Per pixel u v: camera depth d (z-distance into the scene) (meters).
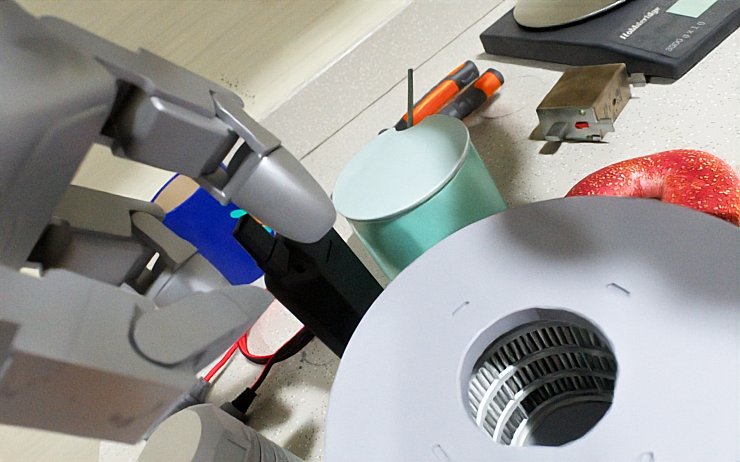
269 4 0.496
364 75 0.553
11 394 0.092
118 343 0.099
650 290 0.137
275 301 0.400
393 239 0.280
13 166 0.094
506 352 0.192
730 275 0.128
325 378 0.312
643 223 0.154
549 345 0.193
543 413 0.219
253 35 0.503
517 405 0.208
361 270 0.251
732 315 0.121
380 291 0.264
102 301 0.104
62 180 0.118
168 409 0.106
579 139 0.340
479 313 0.163
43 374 0.091
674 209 0.151
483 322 0.160
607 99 0.320
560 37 0.399
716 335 0.120
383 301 0.192
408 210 0.263
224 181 0.163
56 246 0.155
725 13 0.326
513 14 0.477
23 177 0.099
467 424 0.138
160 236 0.173
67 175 0.118
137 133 0.131
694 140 0.287
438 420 0.144
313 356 0.332
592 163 0.319
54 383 0.093
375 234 0.283
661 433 0.112
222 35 0.492
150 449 0.180
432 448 0.139
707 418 0.109
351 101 0.561
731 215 0.222
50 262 0.156
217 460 0.170
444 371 0.155
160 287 0.175
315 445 0.280
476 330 0.159
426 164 0.273
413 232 0.274
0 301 0.089
